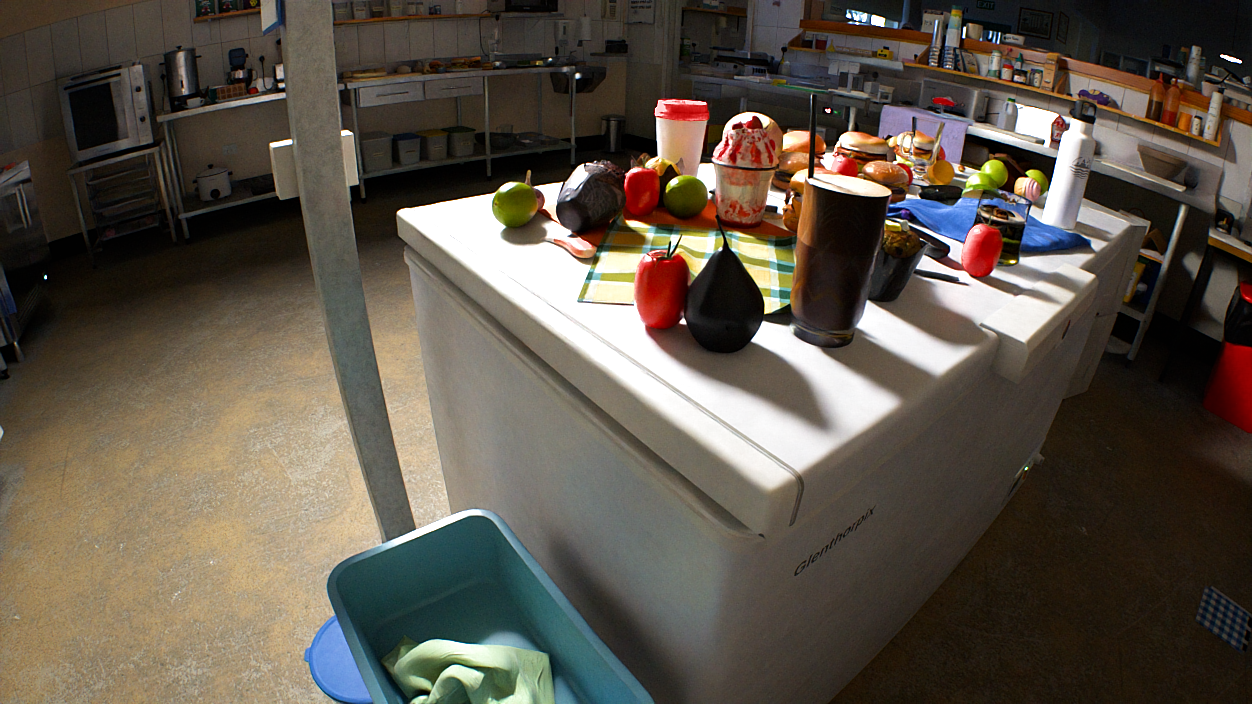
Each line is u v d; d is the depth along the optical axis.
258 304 2.561
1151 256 2.149
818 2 3.864
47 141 2.830
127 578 1.150
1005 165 1.213
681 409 0.433
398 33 4.219
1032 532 1.448
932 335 0.558
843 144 1.157
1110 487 1.595
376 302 2.603
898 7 8.158
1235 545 1.291
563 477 0.624
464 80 4.110
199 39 3.288
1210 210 1.783
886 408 0.443
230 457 1.609
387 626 0.653
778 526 0.374
